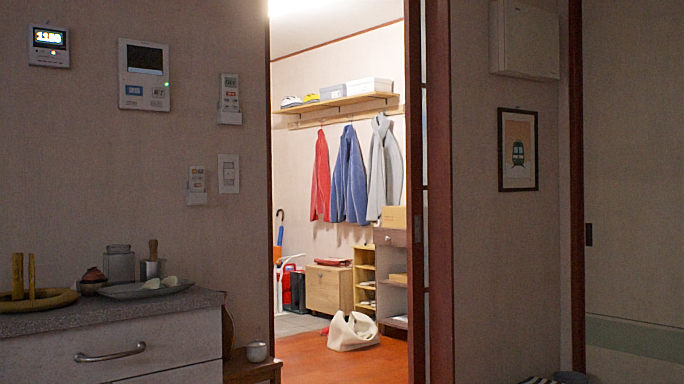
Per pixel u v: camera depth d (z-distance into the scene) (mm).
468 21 2521
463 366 2495
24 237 1451
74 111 1524
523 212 2770
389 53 4684
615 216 2783
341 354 3861
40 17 1475
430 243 2528
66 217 1512
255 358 1637
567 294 2931
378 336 4114
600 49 2826
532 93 2818
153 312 1285
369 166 4715
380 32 4761
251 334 1851
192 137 1729
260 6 1875
